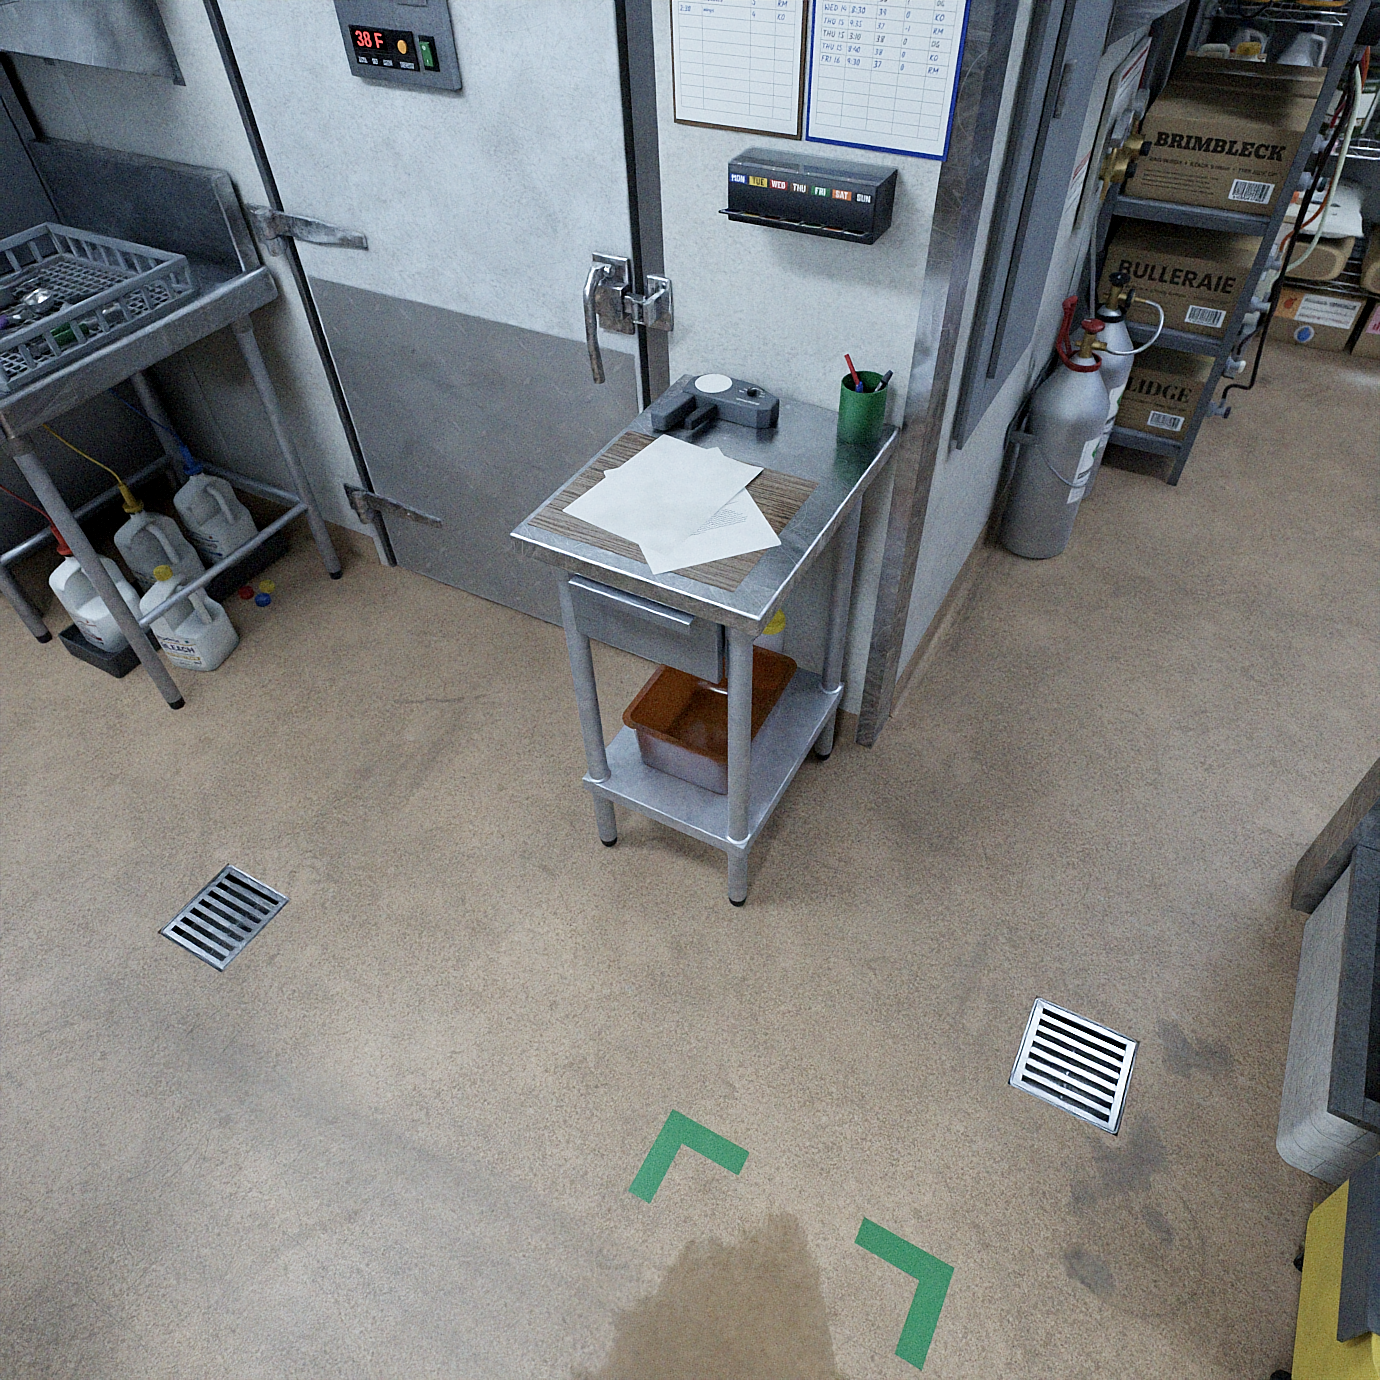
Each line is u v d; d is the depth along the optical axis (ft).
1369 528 9.520
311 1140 5.769
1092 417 8.235
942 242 4.889
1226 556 9.289
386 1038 6.195
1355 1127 4.955
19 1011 6.404
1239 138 8.078
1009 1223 5.343
